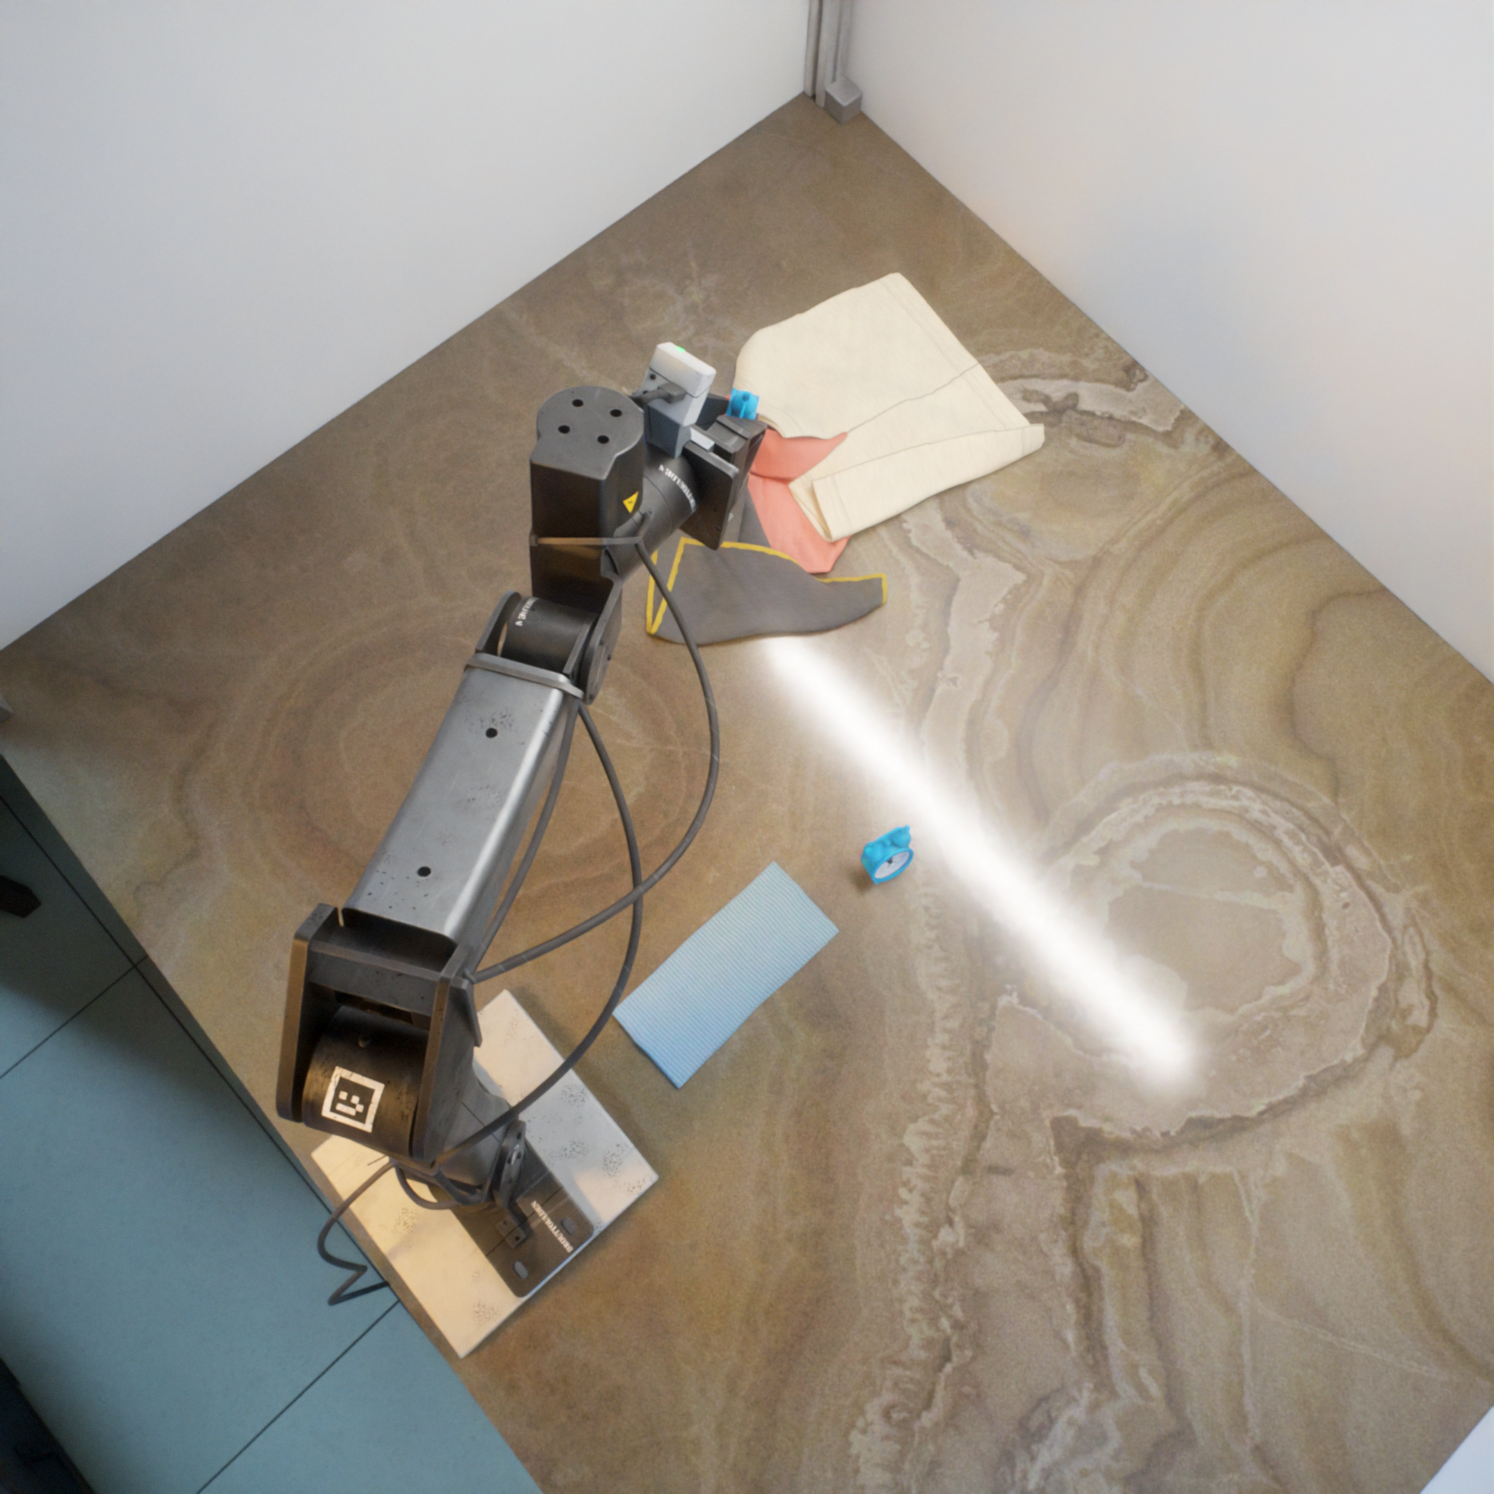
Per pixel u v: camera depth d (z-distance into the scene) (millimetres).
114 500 1093
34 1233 1707
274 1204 1725
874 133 1331
